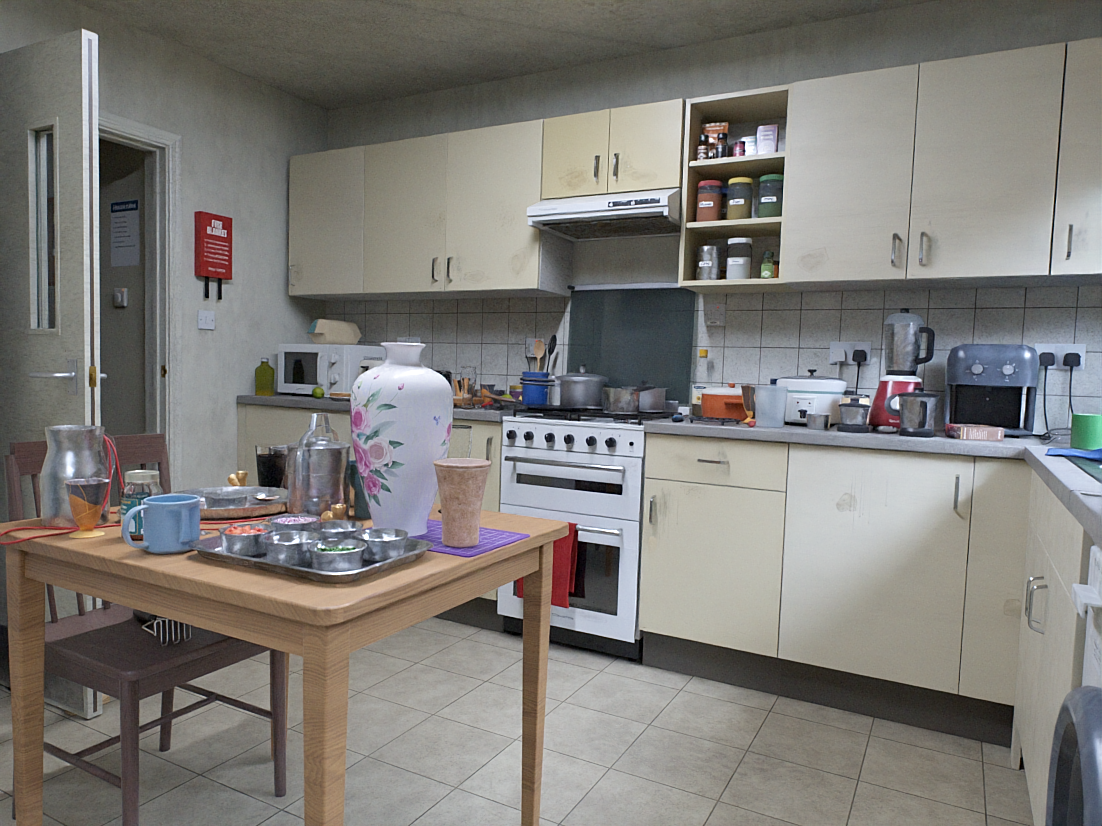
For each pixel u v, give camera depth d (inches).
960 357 96.37
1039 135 91.52
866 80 100.35
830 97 102.56
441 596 51.82
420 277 136.77
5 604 95.51
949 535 88.95
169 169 130.78
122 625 69.62
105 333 144.79
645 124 115.24
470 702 96.57
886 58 110.50
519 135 125.77
